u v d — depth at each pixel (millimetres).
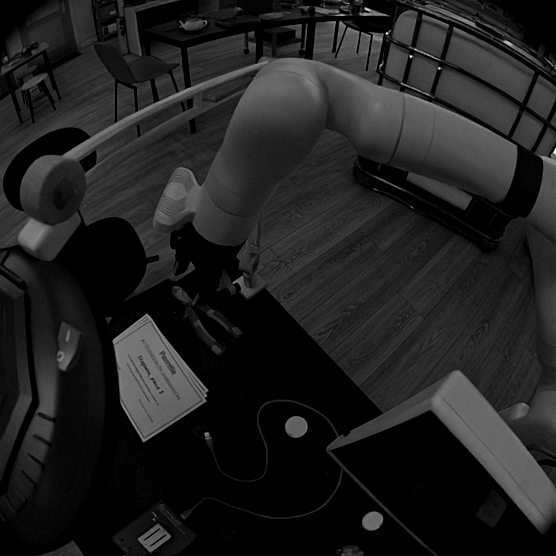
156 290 1437
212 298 458
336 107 272
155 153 2076
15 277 139
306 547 467
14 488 92
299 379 633
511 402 1301
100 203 1844
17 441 104
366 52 3289
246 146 258
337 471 545
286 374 638
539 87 877
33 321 135
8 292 135
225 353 634
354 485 530
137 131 2027
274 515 501
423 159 243
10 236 1722
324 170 2011
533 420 425
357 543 469
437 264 1692
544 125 982
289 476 540
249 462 551
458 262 1707
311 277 1622
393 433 227
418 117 225
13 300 133
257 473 541
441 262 1700
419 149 237
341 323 1508
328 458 558
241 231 362
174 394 607
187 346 658
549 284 323
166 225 341
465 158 231
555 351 333
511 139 1156
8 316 128
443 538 270
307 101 217
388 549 457
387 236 1768
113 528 458
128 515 478
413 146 236
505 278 1670
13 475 96
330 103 271
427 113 225
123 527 463
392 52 1237
